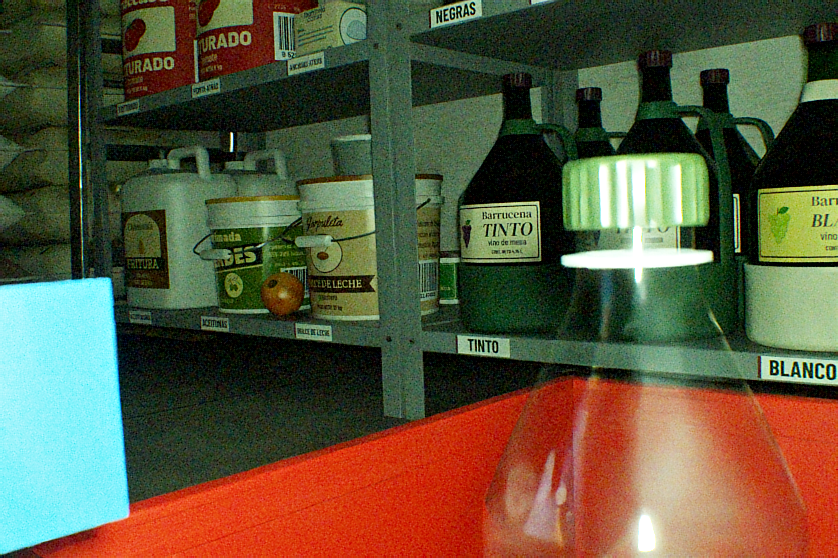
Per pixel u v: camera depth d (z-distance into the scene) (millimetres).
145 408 1360
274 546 387
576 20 1117
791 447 483
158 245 1657
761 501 497
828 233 845
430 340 1184
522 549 538
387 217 1217
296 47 1424
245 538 374
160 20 1647
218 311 1596
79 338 191
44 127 2066
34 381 183
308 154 2012
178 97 1553
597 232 1035
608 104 1484
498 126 1643
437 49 1289
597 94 1313
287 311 1459
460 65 1331
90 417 193
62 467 187
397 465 449
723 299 988
